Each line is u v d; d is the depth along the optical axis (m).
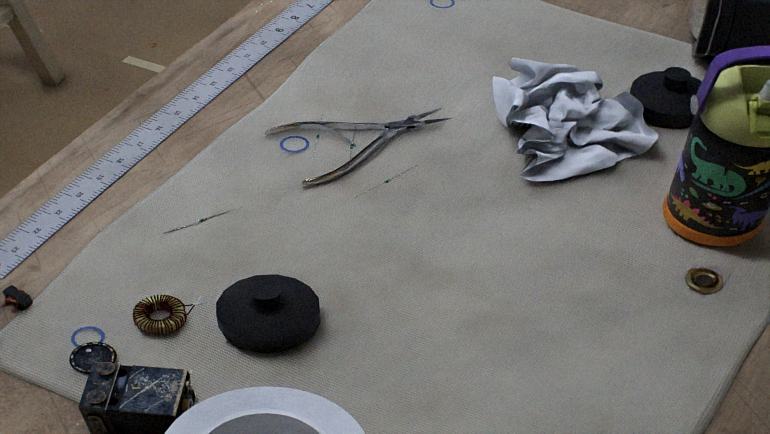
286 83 1.007
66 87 2.285
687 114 0.953
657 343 0.799
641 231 0.879
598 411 0.756
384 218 0.887
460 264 0.853
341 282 0.839
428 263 0.853
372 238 0.871
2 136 2.175
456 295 0.830
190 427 0.690
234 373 0.777
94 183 0.912
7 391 0.762
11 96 2.264
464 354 0.791
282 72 1.021
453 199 0.903
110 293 0.828
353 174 0.923
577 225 0.884
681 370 0.782
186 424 0.691
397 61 1.032
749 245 0.869
